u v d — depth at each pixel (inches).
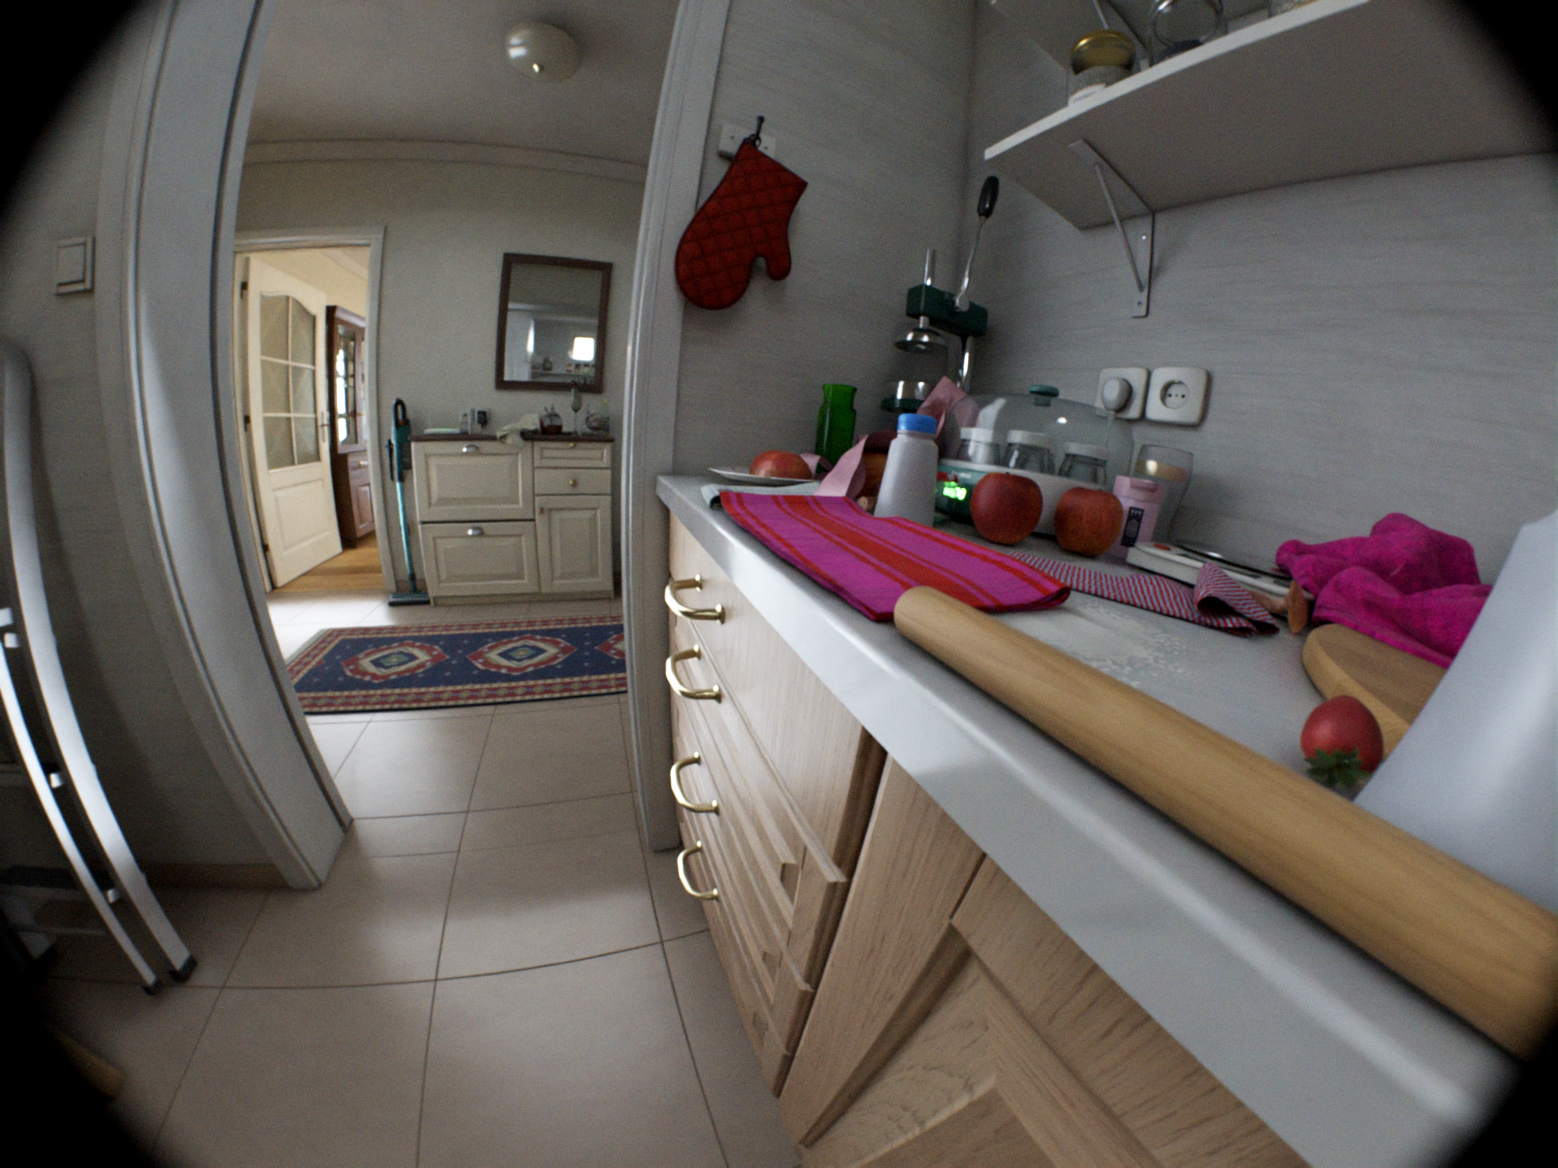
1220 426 16.45
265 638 21.98
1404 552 7.04
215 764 16.68
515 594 85.44
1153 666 5.80
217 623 17.18
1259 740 3.81
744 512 13.25
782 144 22.68
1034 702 3.93
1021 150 15.58
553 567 86.72
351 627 62.54
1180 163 12.65
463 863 29.82
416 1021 16.79
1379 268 8.63
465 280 69.20
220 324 15.16
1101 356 21.92
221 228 12.91
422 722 45.67
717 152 21.20
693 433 27.22
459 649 63.71
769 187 21.61
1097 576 11.27
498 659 63.21
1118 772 3.11
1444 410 7.73
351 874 24.63
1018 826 3.51
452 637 66.95
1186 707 4.60
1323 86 5.80
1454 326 6.75
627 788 43.51
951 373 33.69
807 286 27.03
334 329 83.69
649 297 22.76
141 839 13.80
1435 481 8.38
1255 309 13.80
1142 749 2.93
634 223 80.02
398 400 67.43
